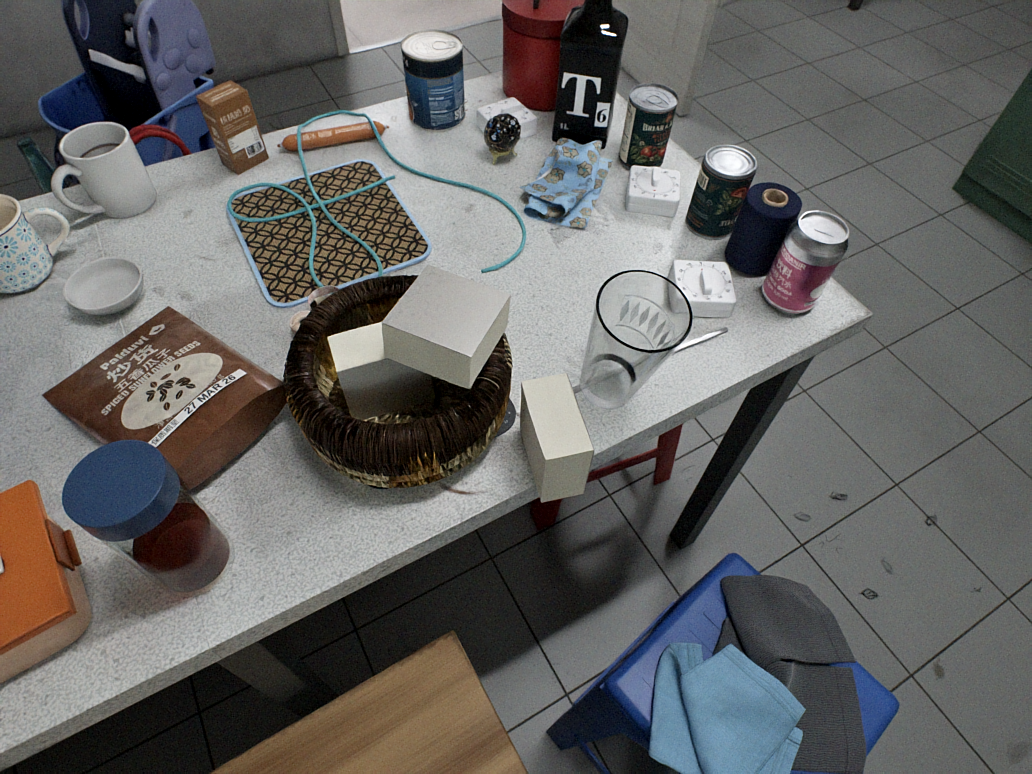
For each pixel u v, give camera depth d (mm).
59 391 682
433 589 1309
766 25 2797
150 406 626
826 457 1521
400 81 2435
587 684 1212
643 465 1493
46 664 527
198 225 846
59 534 539
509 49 974
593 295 793
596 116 927
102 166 783
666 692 786
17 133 2173
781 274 745
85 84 1670
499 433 669
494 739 760
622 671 810
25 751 507
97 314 727
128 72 1570
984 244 1990
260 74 2435
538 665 1229
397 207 872
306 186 893
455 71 925
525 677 1216
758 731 751
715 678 778
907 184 2157
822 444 1542
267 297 768
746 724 755
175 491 472
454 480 639
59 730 510
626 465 1327
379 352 600
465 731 764
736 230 794
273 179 907
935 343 1742
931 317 1799
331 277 791
